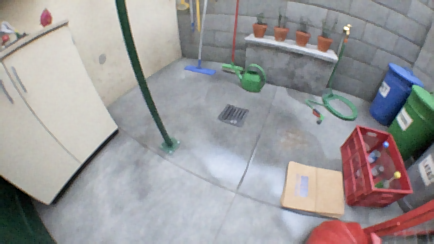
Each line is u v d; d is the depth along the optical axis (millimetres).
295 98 1373
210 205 643
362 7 943
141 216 536
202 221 576
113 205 535
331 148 935
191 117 1115
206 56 1936
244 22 1484
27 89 251
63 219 345
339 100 1397
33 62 259
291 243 502
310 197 653
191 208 620
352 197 593
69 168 505
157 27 1472
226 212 623
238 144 951
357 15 1008
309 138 1006
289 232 545
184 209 610
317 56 1175
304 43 1234
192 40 1852
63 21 343
